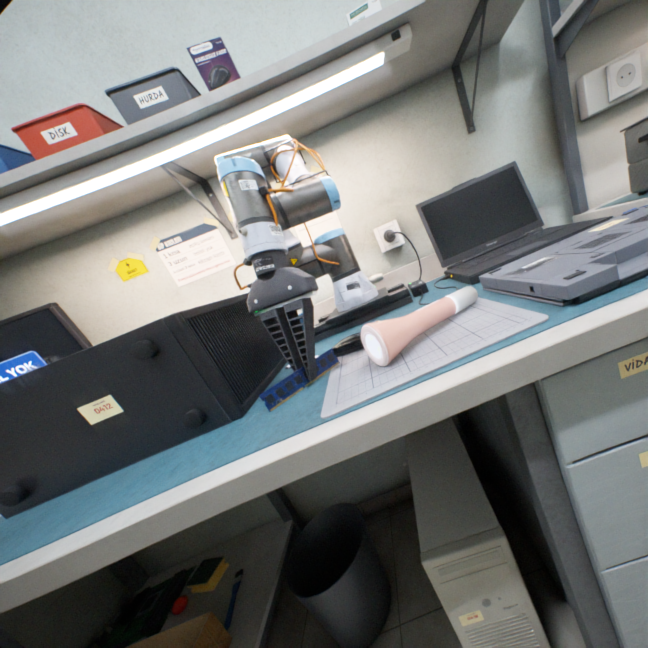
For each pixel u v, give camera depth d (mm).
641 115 839
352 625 754
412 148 845
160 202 832
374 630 793
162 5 729
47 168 574
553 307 340
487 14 667
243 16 743
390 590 883
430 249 926
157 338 384
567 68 794
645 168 703
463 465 731
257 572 921
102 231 842
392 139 835
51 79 751
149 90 575
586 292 313
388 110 816
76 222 787
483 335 340
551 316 320
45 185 602
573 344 270
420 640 763
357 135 826
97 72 753
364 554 776
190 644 775
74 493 423
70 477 431
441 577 564
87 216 777
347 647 787
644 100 830
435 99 818
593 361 310
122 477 402
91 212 766
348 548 964
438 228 833
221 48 652
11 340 772
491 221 820
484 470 1074
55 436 413
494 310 405
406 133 834
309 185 486
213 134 606
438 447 827
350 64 585
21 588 289
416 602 836
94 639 931
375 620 792
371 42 579
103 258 860
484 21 640
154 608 973
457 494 661
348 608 736
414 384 303
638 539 381
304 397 398
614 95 783
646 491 362
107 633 949
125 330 918
